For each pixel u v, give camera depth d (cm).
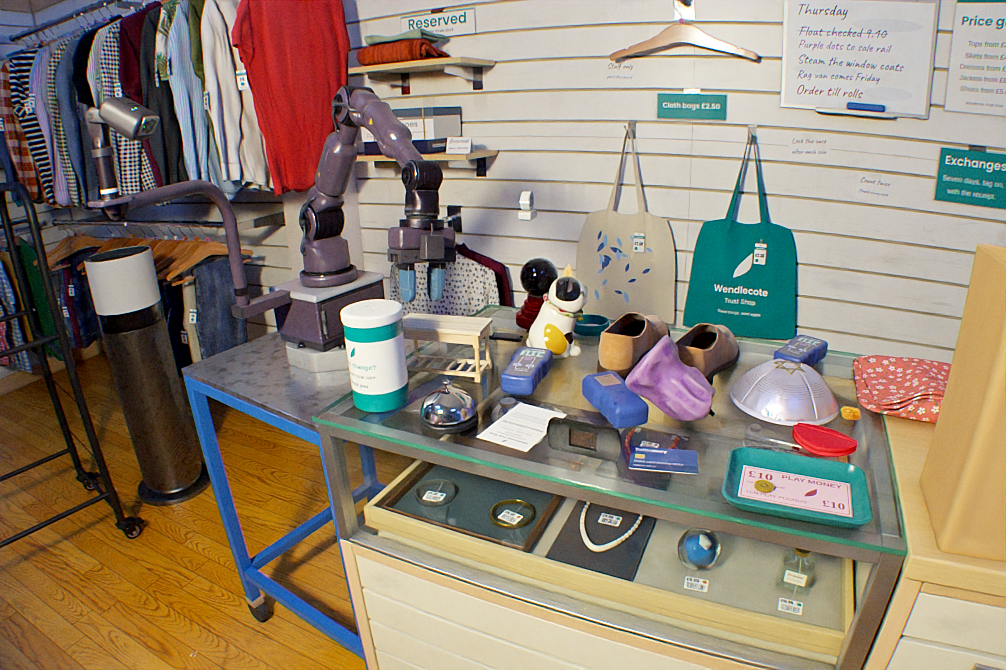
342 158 114.3
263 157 189.2
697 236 186.1
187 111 176.0
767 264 174.5
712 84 167.1
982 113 136.2
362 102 101.9
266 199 259.6
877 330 170.8
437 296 95.6
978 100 135.5
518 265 218.9
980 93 134.7
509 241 215.6
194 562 189.3
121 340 195.7
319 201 123.2
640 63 173.8
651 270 191.3
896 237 159.2
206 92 166.7
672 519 68.6
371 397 88.3
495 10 186.3
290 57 173.2
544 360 97.5
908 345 167.9
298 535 173.2
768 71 158.8
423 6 196.0
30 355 328.4
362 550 96.5
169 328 242.2
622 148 180.9
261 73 164.8
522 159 202.1
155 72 172.1
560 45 182.0
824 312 176.6
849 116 153.4
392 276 229.1
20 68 219.3
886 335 170.1
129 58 182.9
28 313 194.2
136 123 78.4
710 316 189.2
